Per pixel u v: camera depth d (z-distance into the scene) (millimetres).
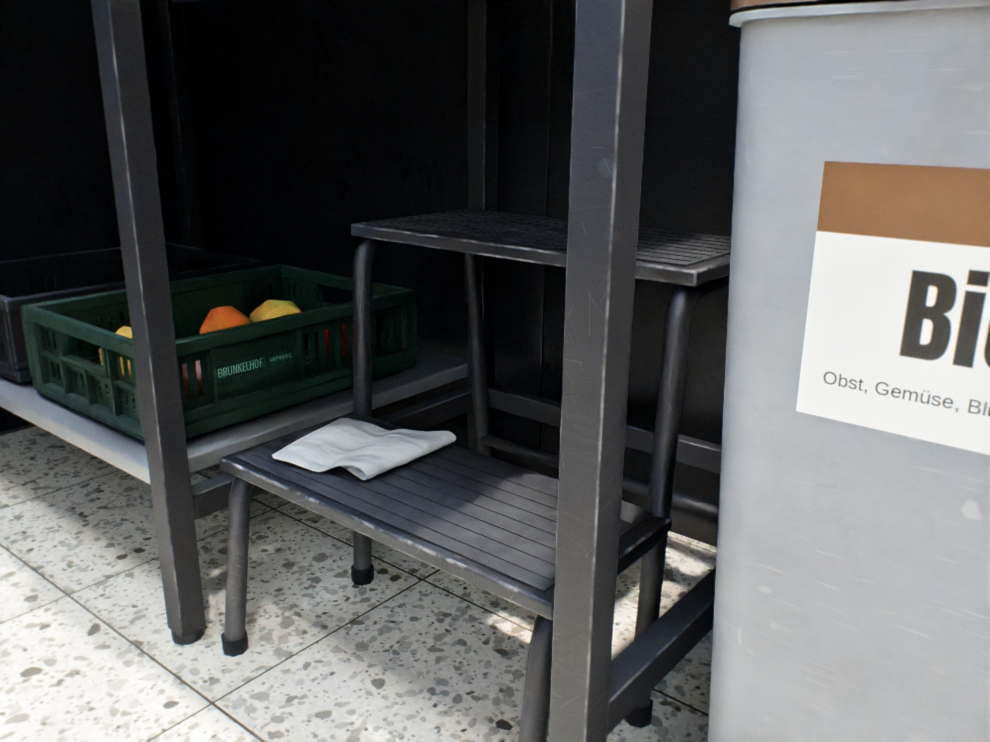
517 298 1252
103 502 1251
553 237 844
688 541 1157
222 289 1270
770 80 417
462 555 681
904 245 397
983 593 416
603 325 479
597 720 573
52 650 913
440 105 1261
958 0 354
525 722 653
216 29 1555
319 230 1501
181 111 1576
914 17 370
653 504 751
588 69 448
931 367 403
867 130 394
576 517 524
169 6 1518
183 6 1592
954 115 371
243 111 1560
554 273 1199
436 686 863
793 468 463
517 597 637
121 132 757
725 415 493
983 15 354
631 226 476
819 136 409
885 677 461
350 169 1415
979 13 355
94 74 1509
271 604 1001
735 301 465
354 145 1396
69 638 933
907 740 463
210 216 1704
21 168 1446
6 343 1114
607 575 540
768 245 439
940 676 441
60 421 1010
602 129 451
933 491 419
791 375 449
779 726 513
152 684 861
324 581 1050
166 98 1621
